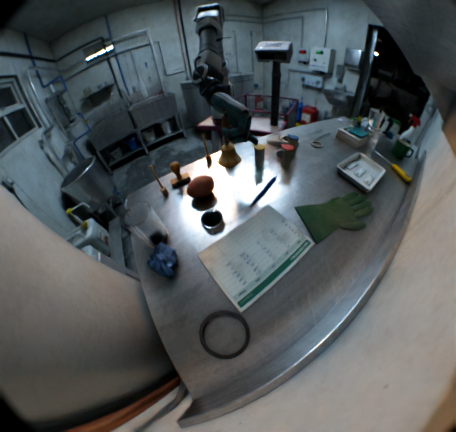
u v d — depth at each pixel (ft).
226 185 1.450
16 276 0.208
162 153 7.845
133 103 6.697
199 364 0.612
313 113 7.631
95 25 2.178
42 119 2.182
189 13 4.244
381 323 0.319
